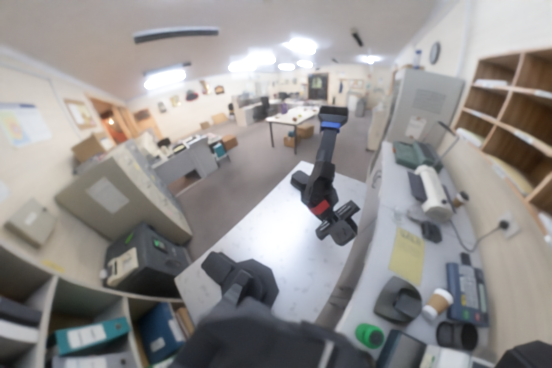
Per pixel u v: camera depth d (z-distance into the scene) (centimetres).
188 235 125.8
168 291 59.0
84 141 53.1
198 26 109.6
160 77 262.5
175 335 27.8
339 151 244.4
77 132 59.0
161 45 118.1
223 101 632.3
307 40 227.5
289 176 75.8
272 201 62.0
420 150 56.4
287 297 27.5
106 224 55.2
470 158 26.5
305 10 105.2
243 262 38.2
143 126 386.3
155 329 27.0
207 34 127.6
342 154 233.8
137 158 103.0
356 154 226.5
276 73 831.5
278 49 295.9
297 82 794.2
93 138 59.7
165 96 411.4
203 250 116.6
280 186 69.9
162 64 187.1
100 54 56.8
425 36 63.6
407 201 42.5
